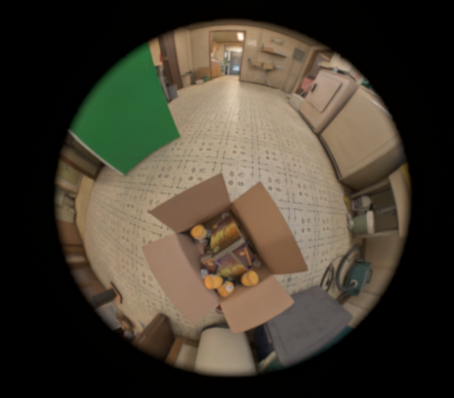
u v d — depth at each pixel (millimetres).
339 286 220
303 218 437
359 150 264
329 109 396
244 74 1458
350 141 332
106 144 185
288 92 1739
